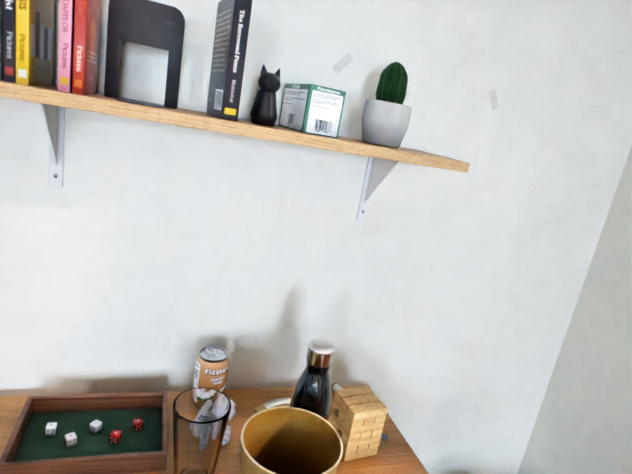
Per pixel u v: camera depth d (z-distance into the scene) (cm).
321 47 88.0
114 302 90.5
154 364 97.2
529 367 134.0
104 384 95.0
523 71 103.3
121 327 92.5
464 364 125.4
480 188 109.4
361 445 86.6
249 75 85.5
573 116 111.5
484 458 140.1
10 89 58.2
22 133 77.0
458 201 108.6
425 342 118.7
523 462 145.4
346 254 103.5
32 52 61.9
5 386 88.9
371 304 109.8
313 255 101.0
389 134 82.2
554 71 105.9
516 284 122.4
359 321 110.2
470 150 105.3
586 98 111.0
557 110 109.5
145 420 86.2
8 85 58.0
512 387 134.3
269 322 102.7
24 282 84.2
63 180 81.1
